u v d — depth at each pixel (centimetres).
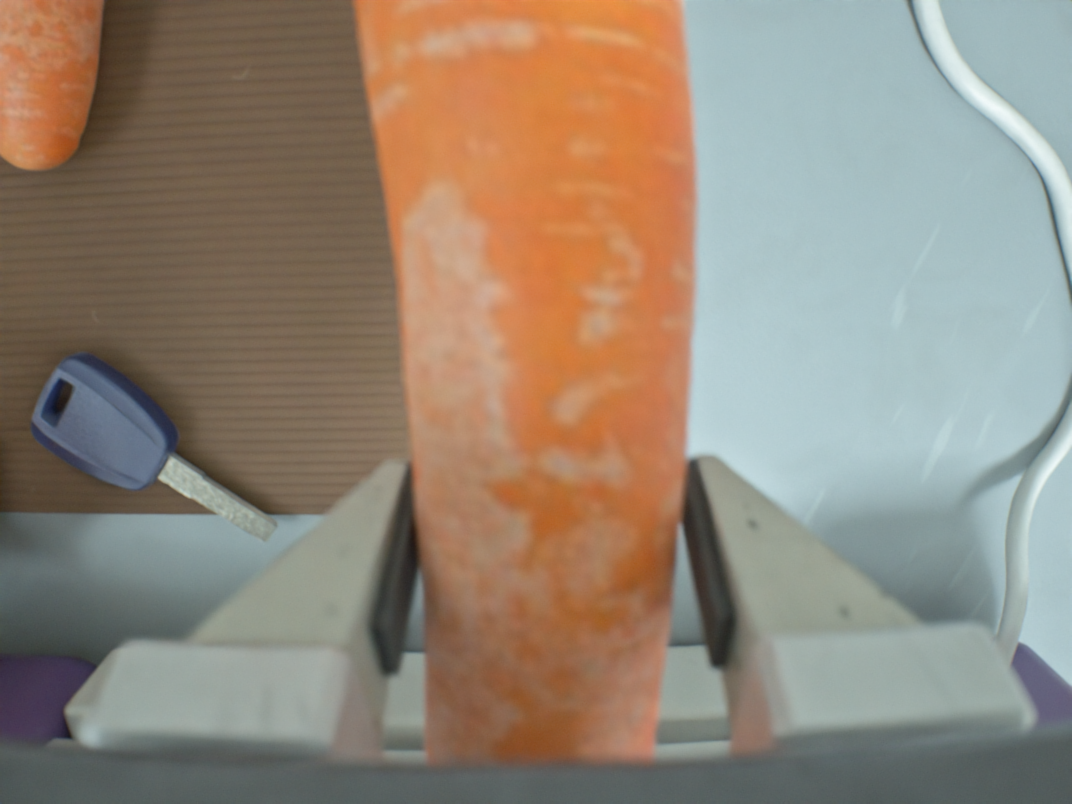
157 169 18.8
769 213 20.1
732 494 8.8
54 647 23.2
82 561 22.3
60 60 15.9
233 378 20.5
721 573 7.9
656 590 8.2
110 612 22.9
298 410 20.9
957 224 20.3
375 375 20.7
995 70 19.1
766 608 7.0
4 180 18.7
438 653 8.4
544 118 6.9
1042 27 18.7
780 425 21.8
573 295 7.2
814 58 18.9
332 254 19.7
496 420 7.5
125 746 5.7
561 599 7.7
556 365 7.3
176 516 22.0
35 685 20.2
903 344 21.3
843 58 18.9
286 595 7.4
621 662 8.0
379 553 8.1
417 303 7.9
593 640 7.8
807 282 20.6
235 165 18.9
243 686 6.1
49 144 16.7
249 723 5.8
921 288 20.8
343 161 19.0
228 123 18.6
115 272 19.5
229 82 18.3
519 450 7.5
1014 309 21.1
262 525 21.2
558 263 7.1
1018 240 20.5
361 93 18.5
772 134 19.5
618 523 7.7
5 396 20.4
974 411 22.0
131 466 20.2
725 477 9.1
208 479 20.9
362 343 20.4
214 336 20.2
